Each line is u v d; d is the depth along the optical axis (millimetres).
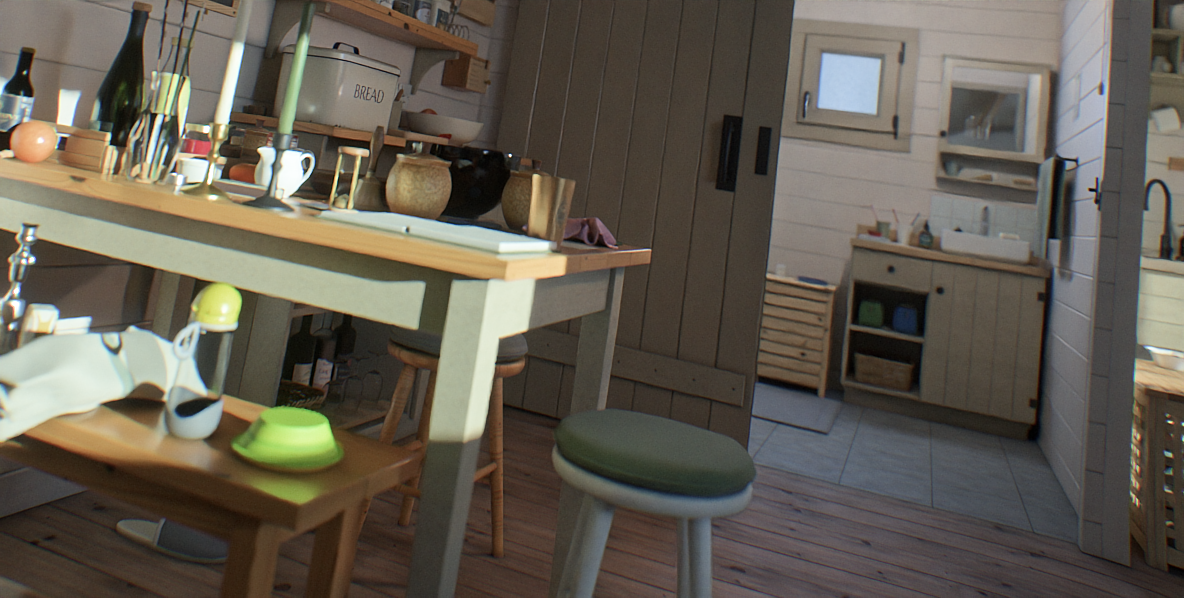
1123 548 2832
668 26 3631
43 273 2019
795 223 5240
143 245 1568
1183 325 4059
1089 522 2874
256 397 2308
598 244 1836
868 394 4610
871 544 2640
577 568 1415
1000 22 5091
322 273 1439
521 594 2001
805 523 2743
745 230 3368
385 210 1820
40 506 2042
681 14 3626
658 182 3516
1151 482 2901
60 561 1819
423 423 2266
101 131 1740
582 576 1403
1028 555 2746
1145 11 3118
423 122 3129
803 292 4804
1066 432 3609
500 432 2202
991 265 4468
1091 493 2885
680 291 3403
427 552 1281
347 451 1343
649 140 3561
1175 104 4708
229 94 1608
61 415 1290
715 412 3275
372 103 2620
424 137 2856
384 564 2040
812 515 2827
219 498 1161
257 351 2334
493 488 2188
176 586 1791
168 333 2229
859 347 4904
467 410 1301
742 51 3509
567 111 3702
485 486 2643
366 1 2714
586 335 1876
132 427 1292
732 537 2539
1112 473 2877
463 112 3772
